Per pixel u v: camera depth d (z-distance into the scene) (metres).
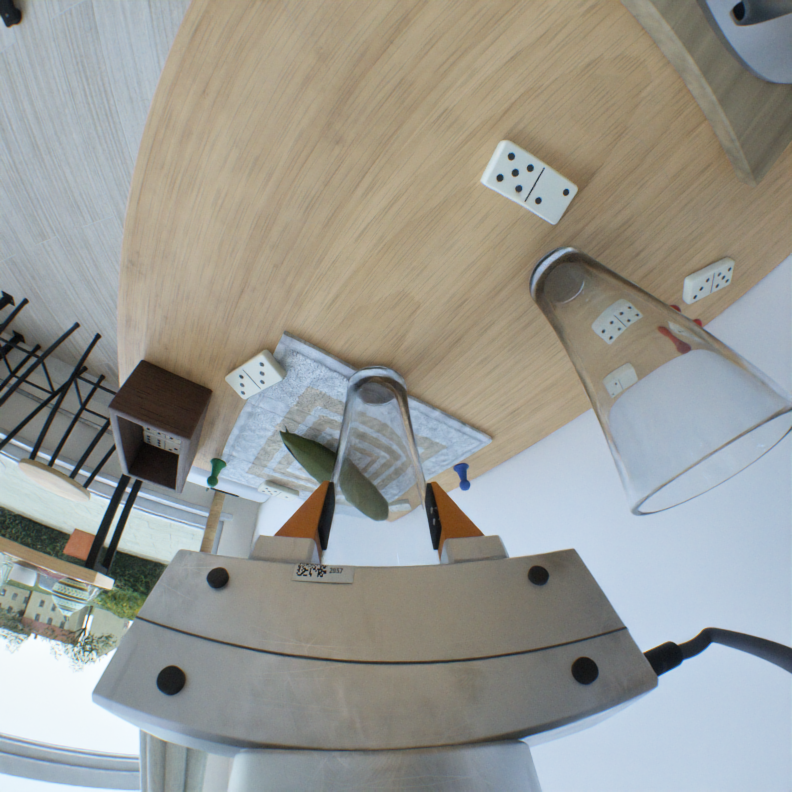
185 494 1.129
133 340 0.163
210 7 0.052
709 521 0.149
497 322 0.185
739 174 0.097
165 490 1.073
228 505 1.245
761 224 0.120
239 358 0.188
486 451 0.308
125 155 0.493
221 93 0.079
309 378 0.203
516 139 0.105
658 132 0.094
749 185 0.096
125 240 0.115
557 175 0.111
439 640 0.053
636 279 0.161
